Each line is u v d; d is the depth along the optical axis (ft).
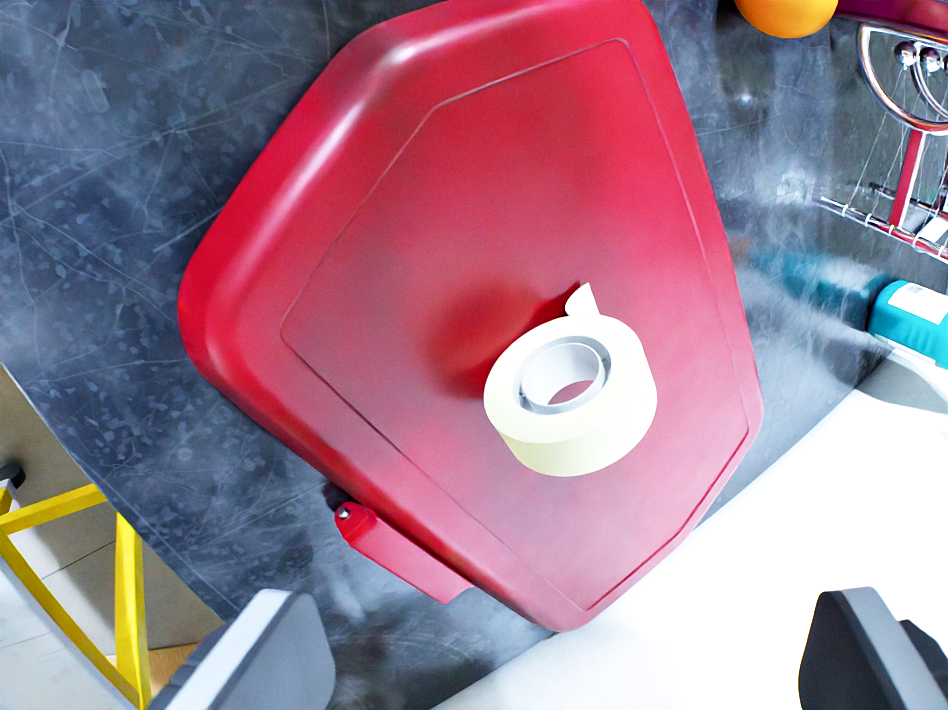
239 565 0.721
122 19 0.403
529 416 0.561
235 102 0.487
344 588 0.832
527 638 1.163
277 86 0.499
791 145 0.893
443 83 0.484
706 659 1.058
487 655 1.119
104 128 0.439
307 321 0.518
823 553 1.157
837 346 1.319
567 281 0.659
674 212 0.708
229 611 0.746
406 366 0.593
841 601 0.187
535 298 0.645
